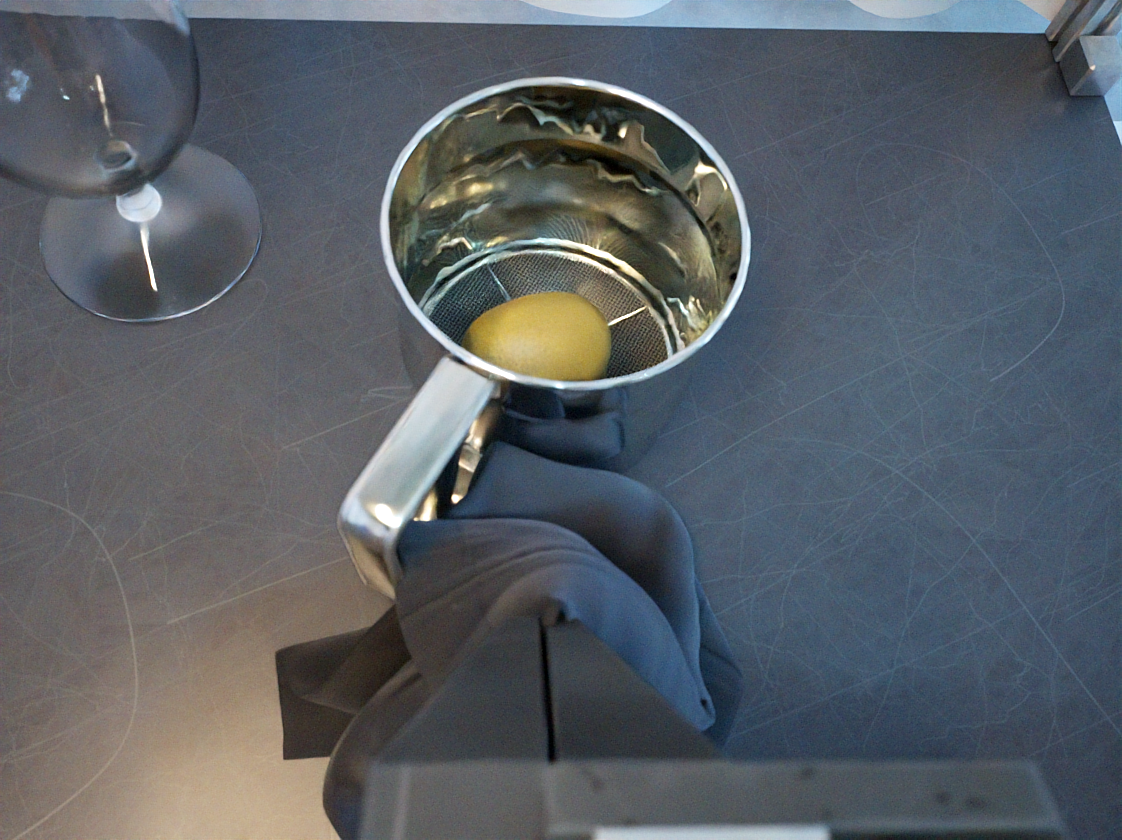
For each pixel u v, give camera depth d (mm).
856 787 93
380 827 94
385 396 332
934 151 398
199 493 313
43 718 281
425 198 290
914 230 380
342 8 1609
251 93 380
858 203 383
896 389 350
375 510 223
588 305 288
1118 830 294
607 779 94
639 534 293
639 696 128
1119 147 407
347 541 238
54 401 321
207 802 276
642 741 108
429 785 98
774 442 338
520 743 106
